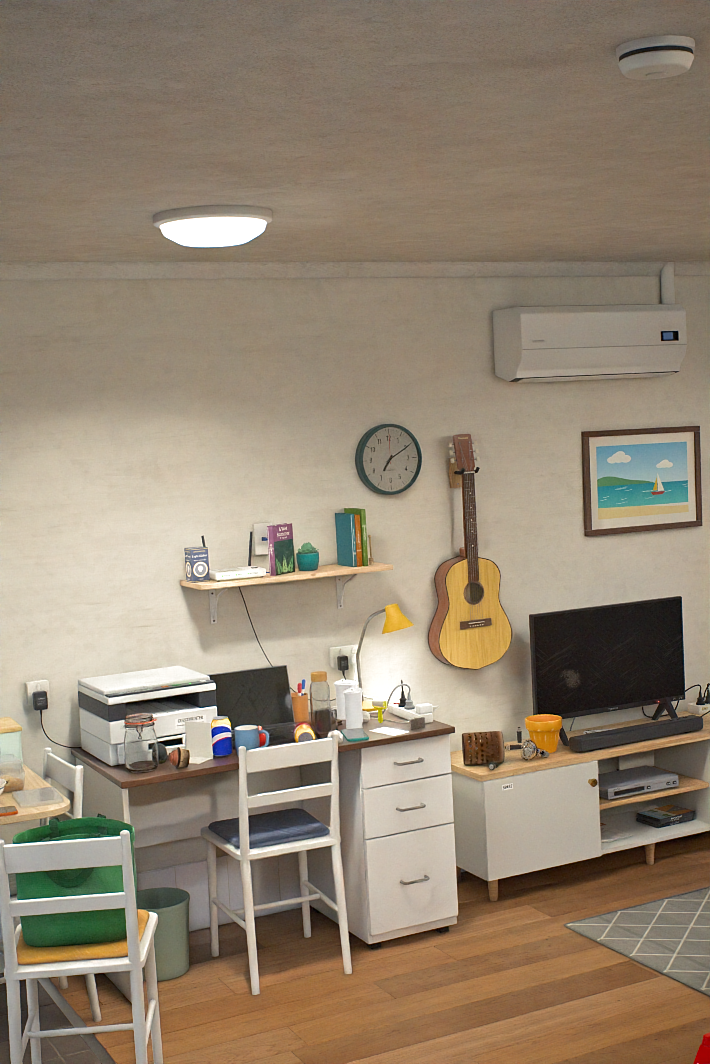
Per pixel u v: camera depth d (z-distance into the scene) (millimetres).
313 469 5390
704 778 5836
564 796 5456
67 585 4991
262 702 5113
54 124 2682
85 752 4925
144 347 5074
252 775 5273
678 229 4887
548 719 5655
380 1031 4319
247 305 5240
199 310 5159
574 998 4484
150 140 2881
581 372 5720
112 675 4977
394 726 5076
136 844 5086
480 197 3900
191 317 5146
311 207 3920
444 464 5641
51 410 4937
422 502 5605
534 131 3001
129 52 2195
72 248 4533
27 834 3979
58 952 3810
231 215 3812
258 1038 4315
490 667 5782
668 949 4826
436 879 5039
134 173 3247
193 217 3806
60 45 2134
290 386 5332
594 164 3458
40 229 4068
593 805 5518
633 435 6028
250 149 3033
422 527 5611
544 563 5874
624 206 4235
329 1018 4432
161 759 4693
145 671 5023
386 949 4976
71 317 4952
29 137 2789
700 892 5367
